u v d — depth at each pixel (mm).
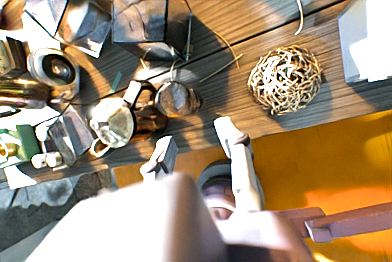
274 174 378
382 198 323
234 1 223
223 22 231
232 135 90
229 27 229
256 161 386
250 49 225
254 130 238
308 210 265
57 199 1655
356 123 319
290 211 276
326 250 366
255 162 387
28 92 309
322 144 341
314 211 259
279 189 379
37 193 1743
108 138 189
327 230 230
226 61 236
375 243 336
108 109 183
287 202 377
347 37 181
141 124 202
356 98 197
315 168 351
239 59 231
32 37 336
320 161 346
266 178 384
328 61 201
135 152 307
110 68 299
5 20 366
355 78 179
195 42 246
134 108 197
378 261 339
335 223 228
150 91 207
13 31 363
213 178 341
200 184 388
